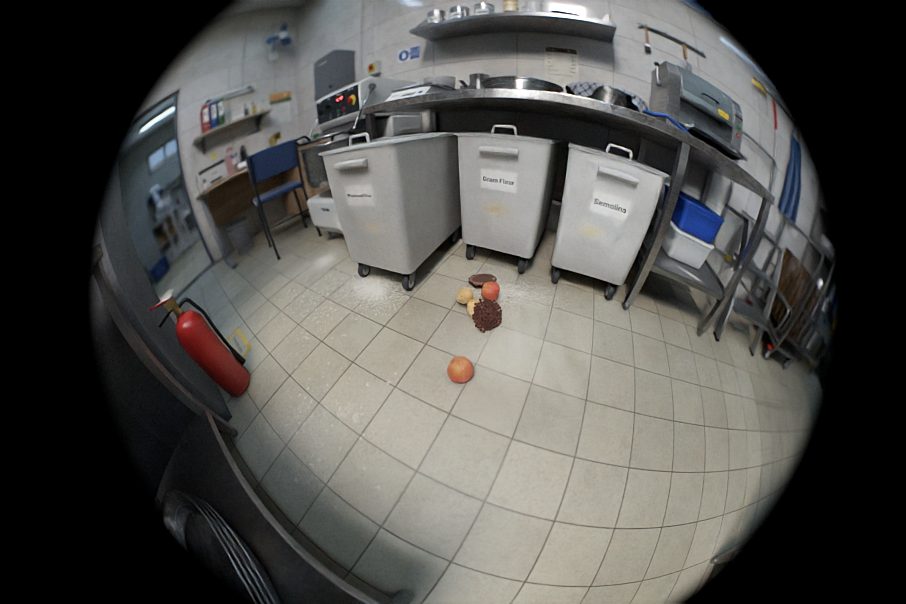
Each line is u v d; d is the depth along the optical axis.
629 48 0.512
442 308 0.979
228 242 1.547
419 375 0.739
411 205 0.821
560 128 1.100
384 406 0.648
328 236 1.575
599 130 0.994
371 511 0.398
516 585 0.234
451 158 0.982
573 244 0.912
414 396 0.681
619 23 0.399
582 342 0.828
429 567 0.287
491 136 0.770
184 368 0.348
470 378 0.732
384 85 0.948
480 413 0.639
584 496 0.415
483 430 0.598
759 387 0.431
